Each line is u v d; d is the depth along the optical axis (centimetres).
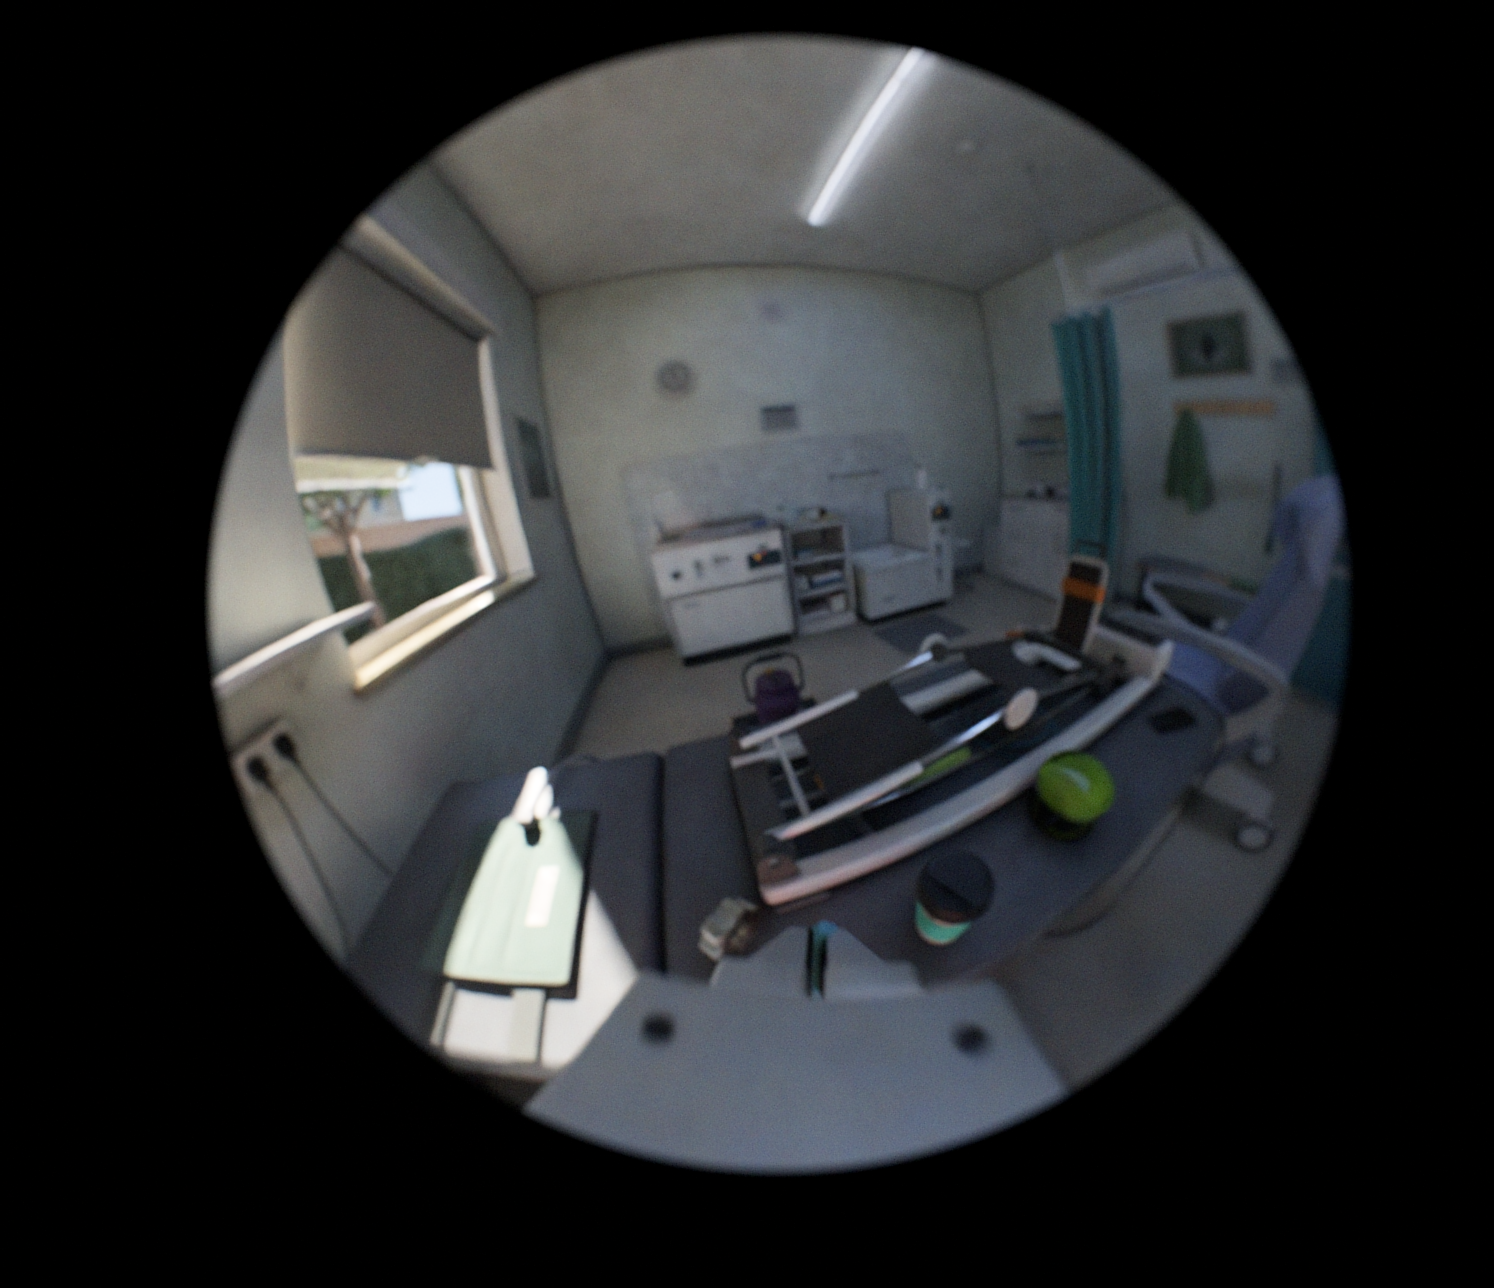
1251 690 48.5
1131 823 34.0
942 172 105.5
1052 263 168.3
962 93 48.6
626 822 55.6
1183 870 49.7
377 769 50.5
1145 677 56.3
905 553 280.9
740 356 234.3
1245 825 43.0
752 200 135.6
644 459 241.5
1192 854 51.9
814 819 40.7
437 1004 17.0
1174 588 170.6
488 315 114.5
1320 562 26.7
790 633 276.8
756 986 5.2
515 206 88.0
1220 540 128.9
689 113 65.6
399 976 18.1
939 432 293.8
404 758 60.9
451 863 41.5
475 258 95.5
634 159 86.4
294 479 34.5
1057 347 131.2
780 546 231.4
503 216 90.7
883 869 42.0
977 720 68.0
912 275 234.4
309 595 40.1
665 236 156.5
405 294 62.0
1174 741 43.1
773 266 213.7
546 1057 16.2
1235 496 111.8
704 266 202.0
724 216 147.6
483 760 95.9
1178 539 160.9
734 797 60.3
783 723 60.5
